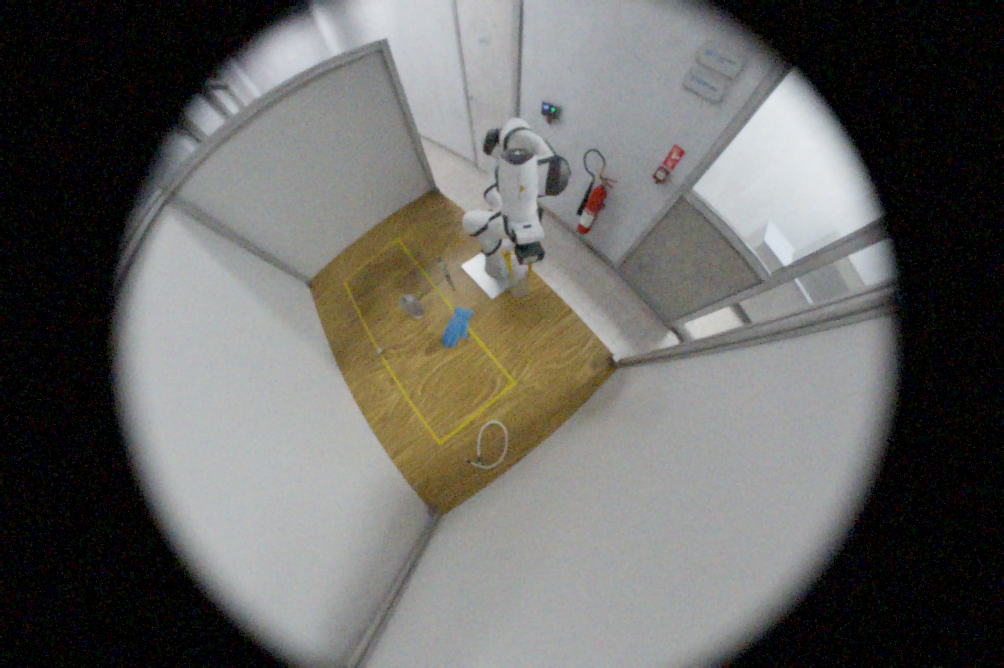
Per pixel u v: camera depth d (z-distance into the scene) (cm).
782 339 21.6
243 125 27.6
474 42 85.2
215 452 21.2
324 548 29.2
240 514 18.6
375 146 75.9
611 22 38.4
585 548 23.6
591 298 187.8
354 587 26.3
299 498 33.9
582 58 64.0
